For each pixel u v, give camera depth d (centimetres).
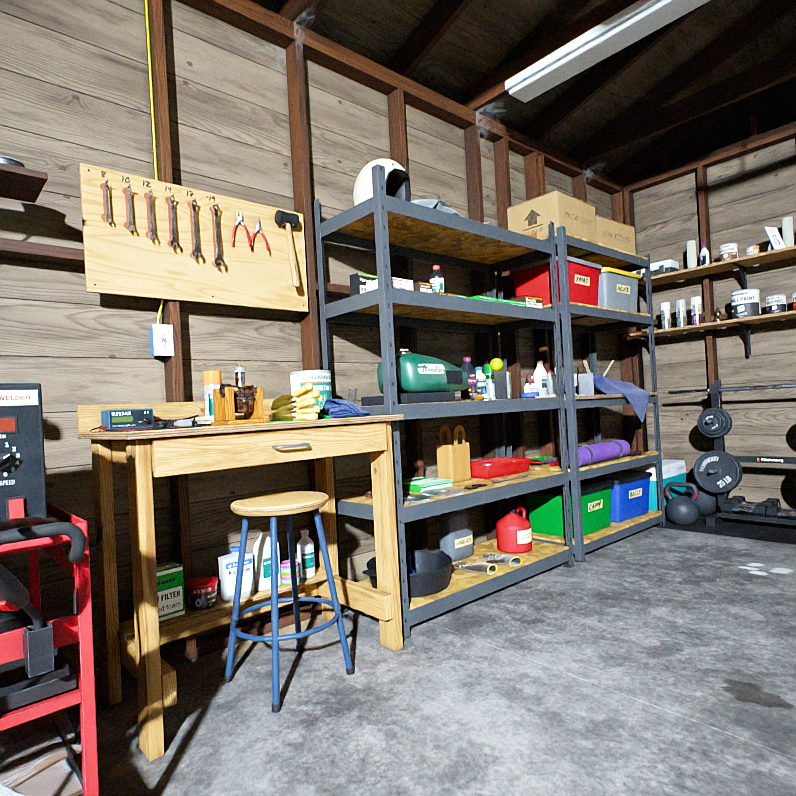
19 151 181.8
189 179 218.8
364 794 126.9
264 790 130.2
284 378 243.1
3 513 99.5
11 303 178.4
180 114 217.7
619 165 455.5
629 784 125.7
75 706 174.2
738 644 191.8
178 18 219.0
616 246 353.6
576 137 404.8
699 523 368.3
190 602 191.5
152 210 195.7
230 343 227.1
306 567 220.6
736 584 250.9
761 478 389.8
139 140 206.9
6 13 181.7
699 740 140.3
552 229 290.8
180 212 205.0
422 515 219.3
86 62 196.3
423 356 240.6
